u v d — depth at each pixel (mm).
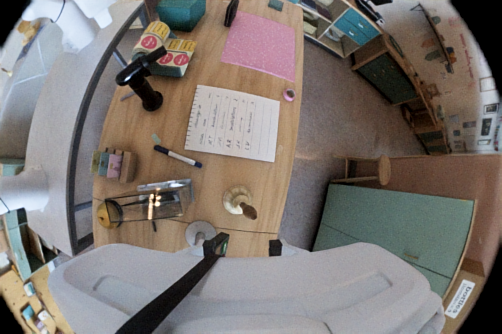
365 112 1737
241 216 416
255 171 422
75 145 318
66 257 901
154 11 1072
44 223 247
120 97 333
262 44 420
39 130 236
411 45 833
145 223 360
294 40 447
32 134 221
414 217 538
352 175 1593
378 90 1869
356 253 71
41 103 226
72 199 323
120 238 341
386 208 776
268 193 432
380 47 1107
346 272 56
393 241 643
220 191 403
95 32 259
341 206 1235
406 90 1393
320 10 1027
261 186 427
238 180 413
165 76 361
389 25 818
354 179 1262
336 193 1337
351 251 75
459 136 1351
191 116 374
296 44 450
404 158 926
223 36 392
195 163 376
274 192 436
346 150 1629
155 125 362
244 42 407
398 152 2016
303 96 1484
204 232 388
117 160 290
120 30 309
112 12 273
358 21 856
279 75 434
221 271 69
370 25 814
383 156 987
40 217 241
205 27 377
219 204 403
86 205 688
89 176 1038
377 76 1535
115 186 339
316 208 1539
